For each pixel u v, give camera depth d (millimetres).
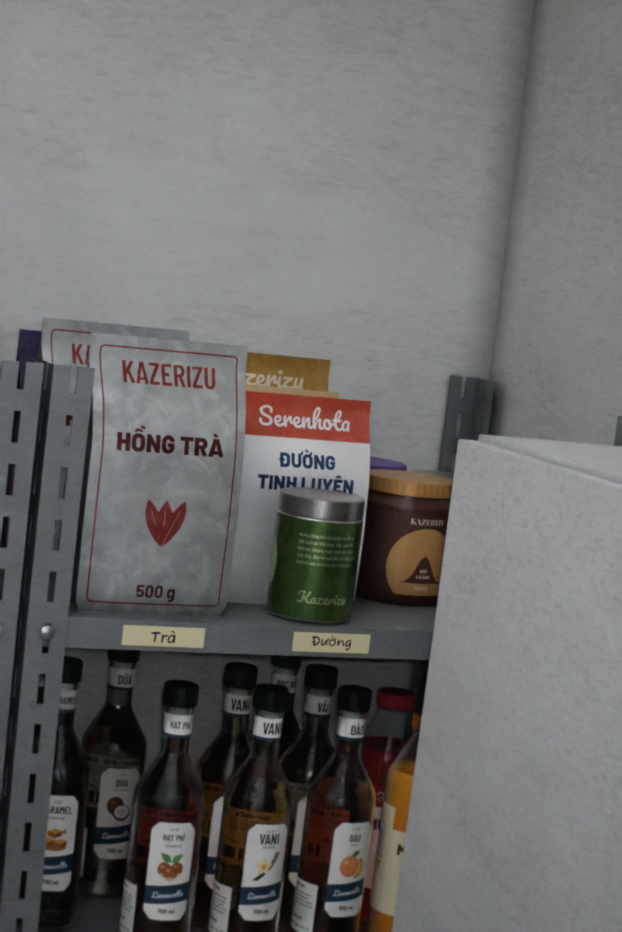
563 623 1470
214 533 1982
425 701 1668
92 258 2276
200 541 1975
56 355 2105
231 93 2310
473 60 2420
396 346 2436
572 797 1439
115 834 2200
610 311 2233
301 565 2013
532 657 1509
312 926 2101
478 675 1586
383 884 2146
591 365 2264
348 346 2412
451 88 2414
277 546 2035
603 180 2263
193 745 2411
